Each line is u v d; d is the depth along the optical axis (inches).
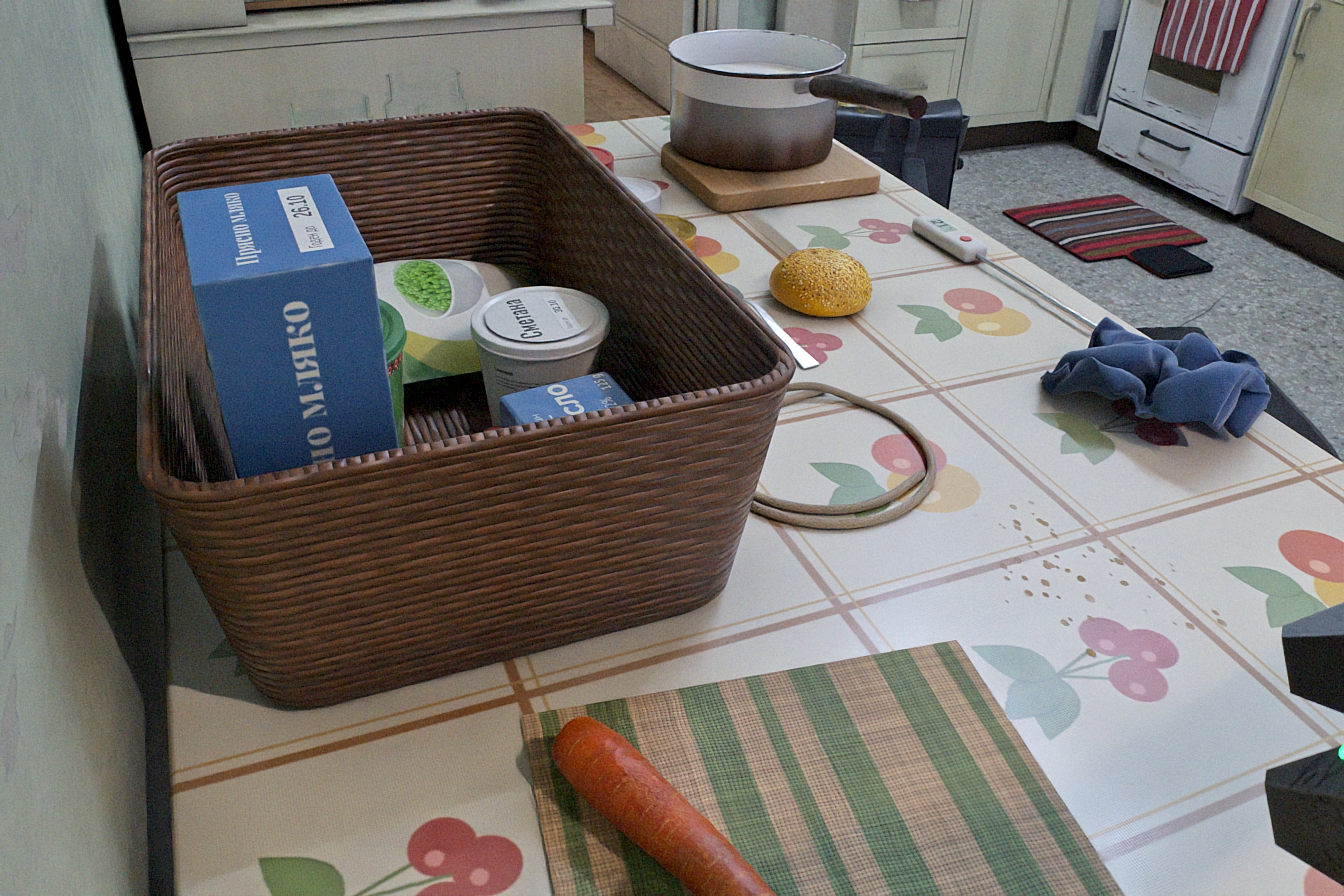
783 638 19.82
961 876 15.65
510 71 44.84
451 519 16.31
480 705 18.28
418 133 28.30
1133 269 105.89
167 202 25.85
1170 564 21.80
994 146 135.91
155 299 19.15
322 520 15.37
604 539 17.91
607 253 25.24
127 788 16.30
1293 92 104.88
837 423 25.97
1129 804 16.86
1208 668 19.39
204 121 41.31
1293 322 97.24
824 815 16.51
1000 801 16.79
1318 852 7.64
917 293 32.07
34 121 19.76
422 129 28.29
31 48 20.85
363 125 27.61
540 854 15.89
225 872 15.45
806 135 37.97
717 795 16.78
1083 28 126.99
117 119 34.82
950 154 89.70
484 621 18.08
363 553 16.07
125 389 24.95
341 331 14.92
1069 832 16.32
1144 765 17.51
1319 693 9.20
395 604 17.02
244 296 14.09
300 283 14.32
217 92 40.93
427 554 16.59
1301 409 84.39
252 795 16.60
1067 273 104.59
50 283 18.42
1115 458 25.02
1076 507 23.39
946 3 119.14
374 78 42.90
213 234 15.05
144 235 21.37
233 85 41.02
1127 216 115.61
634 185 37.33
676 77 38.21
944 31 120.84
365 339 15.14
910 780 17.10
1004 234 112.28
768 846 16.02
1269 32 105.25
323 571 16.00
